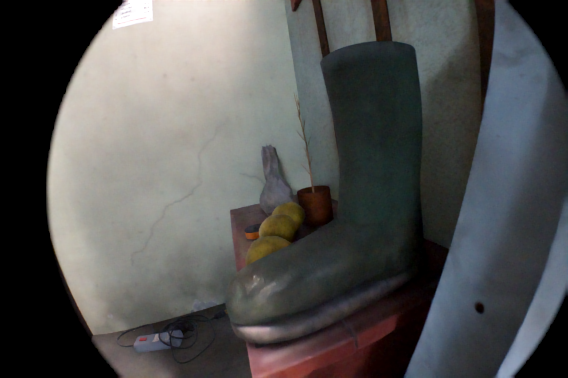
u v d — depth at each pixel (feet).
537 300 0.354
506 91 0.547
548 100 0.444
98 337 2.435
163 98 2.464
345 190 0.949
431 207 1.349
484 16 0.788
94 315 2.461
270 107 2.919
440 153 1.209
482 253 0.546
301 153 3.162
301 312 0.847
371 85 0.794
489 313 0.495
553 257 0.350
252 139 2.901
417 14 1.108
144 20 2.226
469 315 0.539
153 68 2.370
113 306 2.553
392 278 0.974
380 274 0.963
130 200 2.494
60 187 2.160
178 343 2.348
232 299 0.799
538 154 0.461
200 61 2.540
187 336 2.513
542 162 0.451
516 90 0.522
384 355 1.159
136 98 2.358
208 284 2.971
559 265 0.335
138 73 2.320
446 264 0.632
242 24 2.631
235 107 2.768
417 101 0.876
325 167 2.694
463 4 0.870
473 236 0.577
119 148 2.372
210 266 2.948
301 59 2.659
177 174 2.647
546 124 0.448
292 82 2.968
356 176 0.905
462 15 0.894
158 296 2.754
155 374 1.978
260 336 0.779
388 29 1.300
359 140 0.868
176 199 2.683
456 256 0.609
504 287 0.480
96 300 2.461
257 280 0.818
